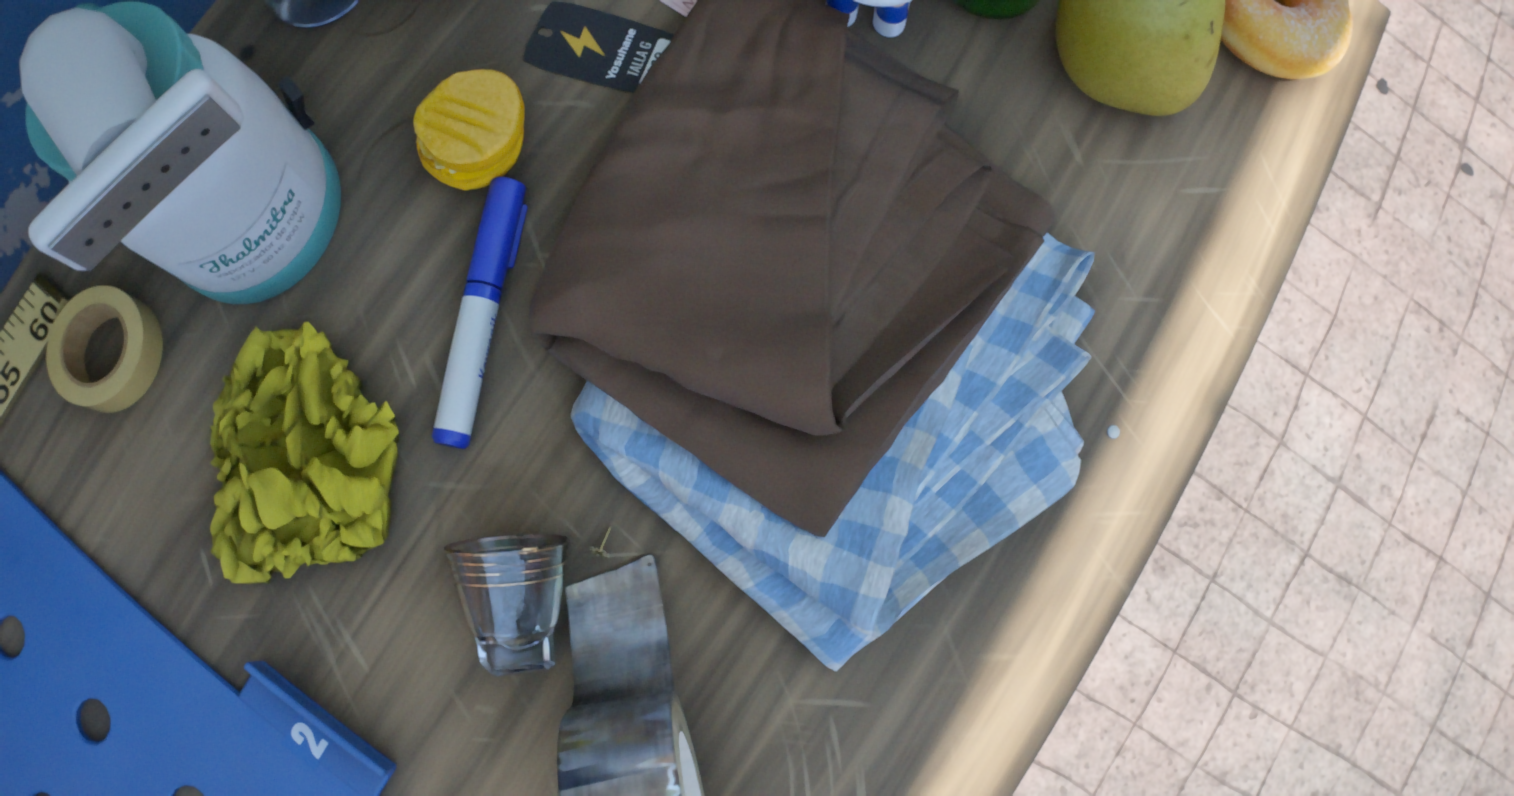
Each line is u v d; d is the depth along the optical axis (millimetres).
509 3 470
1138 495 424
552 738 397
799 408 375
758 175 415
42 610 396
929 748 399
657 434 402
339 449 402
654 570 408
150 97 278
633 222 408
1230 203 455
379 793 387
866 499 400
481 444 423
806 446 390
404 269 439
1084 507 422
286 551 392
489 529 415
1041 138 459
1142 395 434
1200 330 441
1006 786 396
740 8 436
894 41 469
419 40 465
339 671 400
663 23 468
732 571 399
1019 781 397
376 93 458
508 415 426
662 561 414
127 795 379
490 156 418
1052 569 416
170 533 411
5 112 473
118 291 416
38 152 303
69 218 255
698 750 398
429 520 416
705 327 388
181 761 384
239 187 358
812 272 404
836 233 412
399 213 445
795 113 422
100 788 379
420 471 420
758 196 411
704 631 408
